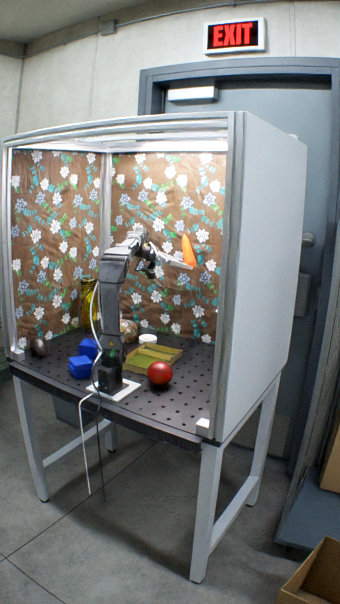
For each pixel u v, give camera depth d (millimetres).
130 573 1346
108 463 2083
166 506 1782
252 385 1203
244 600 1214
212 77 1769
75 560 1378
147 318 1888
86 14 1935
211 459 1103
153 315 1867
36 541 1445
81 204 1727
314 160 1715
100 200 1824
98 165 1769
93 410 1245
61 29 2145
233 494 1881
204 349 1685
